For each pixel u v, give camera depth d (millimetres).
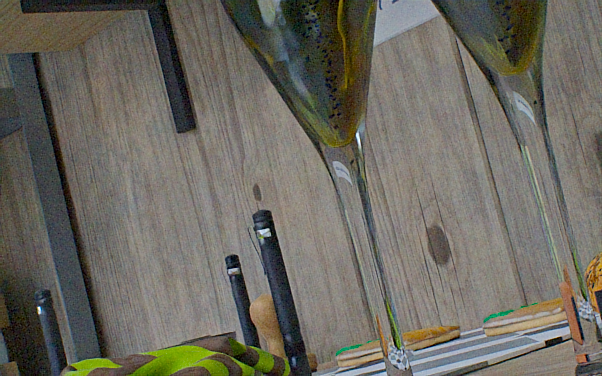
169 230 1441
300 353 871
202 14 1347
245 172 1325
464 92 1087
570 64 1000
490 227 1083
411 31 1124
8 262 1741
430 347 921
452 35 1092
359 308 1219
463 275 1113
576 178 1009
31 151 1563
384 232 1181
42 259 1669
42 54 1605
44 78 1609
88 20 1438
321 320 1263
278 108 1273
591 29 981
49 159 1577
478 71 1072
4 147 1710
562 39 1003
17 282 1729
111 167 1516
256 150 1307
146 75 1438
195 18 1357
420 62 1121
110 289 1551
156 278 1473
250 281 1341
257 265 1329
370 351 919
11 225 1722
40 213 1658
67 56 1561
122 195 1505
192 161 1392
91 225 1566
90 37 1516
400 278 1172
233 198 1345
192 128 1378
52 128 1608
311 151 1243
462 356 708
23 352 1741
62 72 1574
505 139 1059
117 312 1546
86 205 1569
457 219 1110
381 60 1156
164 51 1386
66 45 1521
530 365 564
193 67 1370
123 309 1535
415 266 1156
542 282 1048
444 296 1133
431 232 1136
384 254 1184
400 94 1144
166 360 832
